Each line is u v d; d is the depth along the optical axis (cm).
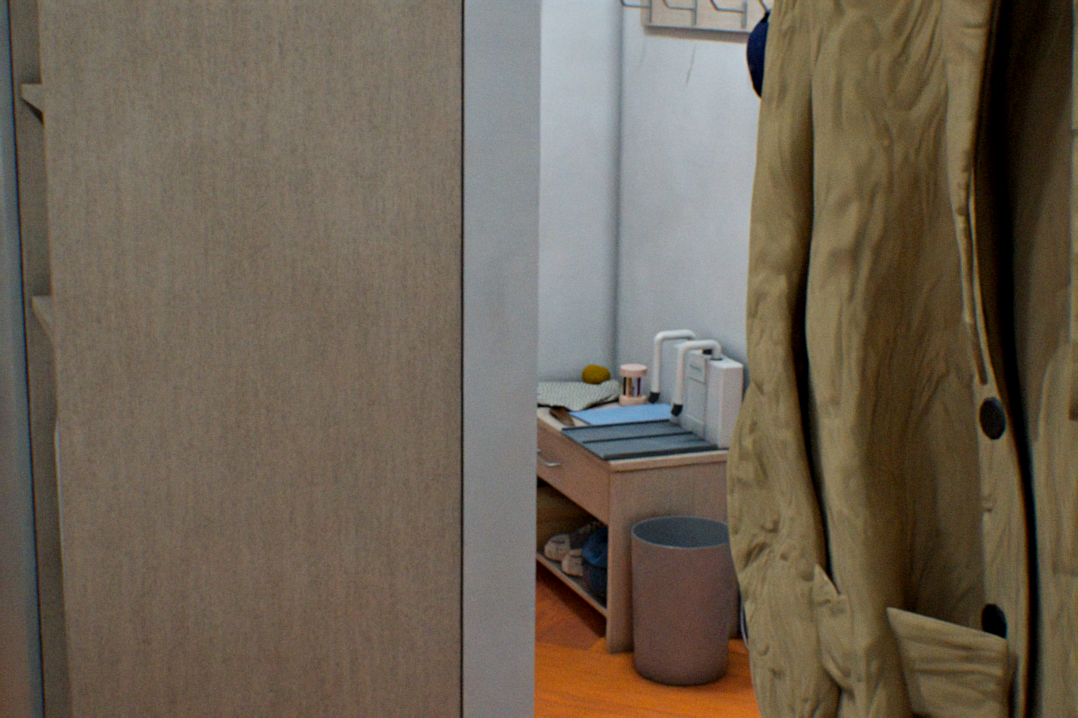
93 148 202.7
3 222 240.1
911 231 81.8
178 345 210.7
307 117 210.9
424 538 227.3
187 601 217.4
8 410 254.0
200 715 221.0
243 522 218.0
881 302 82.1
